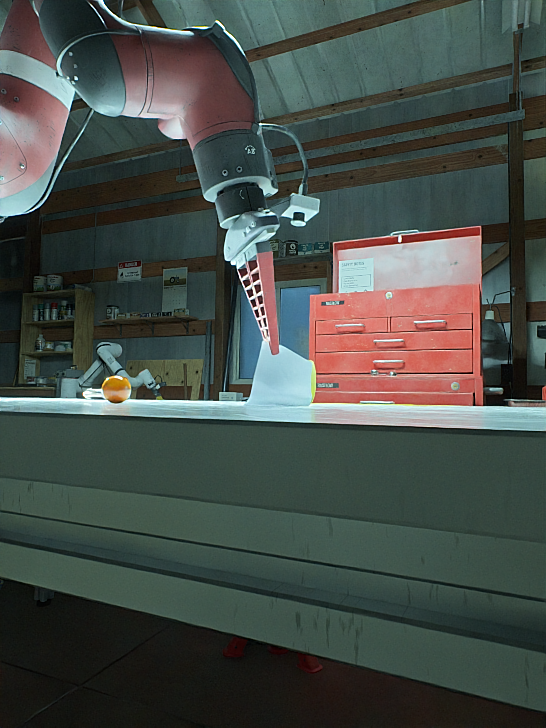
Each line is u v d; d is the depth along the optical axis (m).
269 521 0.186
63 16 0.490
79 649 1.597
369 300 2.066
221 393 4.121
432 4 3.507
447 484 0.151
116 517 0.217
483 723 1.263
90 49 0.491
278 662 1.537
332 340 2.119
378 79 4.138
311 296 2.167
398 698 1.362
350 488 0.164
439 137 4.079
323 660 1.553
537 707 0.146
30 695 1.349
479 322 1.894
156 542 0.221
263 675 1.463
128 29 0.504
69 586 0.226
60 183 5.821
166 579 0.204
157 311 5.158
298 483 0.172
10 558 0.244
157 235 5.223
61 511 0.231
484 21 3.617
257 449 0.179
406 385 1.896
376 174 4.305
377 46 3.884
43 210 5.789
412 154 4.234
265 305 0.580
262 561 0.199
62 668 1.484
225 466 0.184
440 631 0.159
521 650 0.149
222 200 0.577
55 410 0.264
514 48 3.436
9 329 5.989
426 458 0.154
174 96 0.541
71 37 0.492
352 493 0.163
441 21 3.647
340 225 4.443
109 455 0.208
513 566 0.151
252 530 0.189
